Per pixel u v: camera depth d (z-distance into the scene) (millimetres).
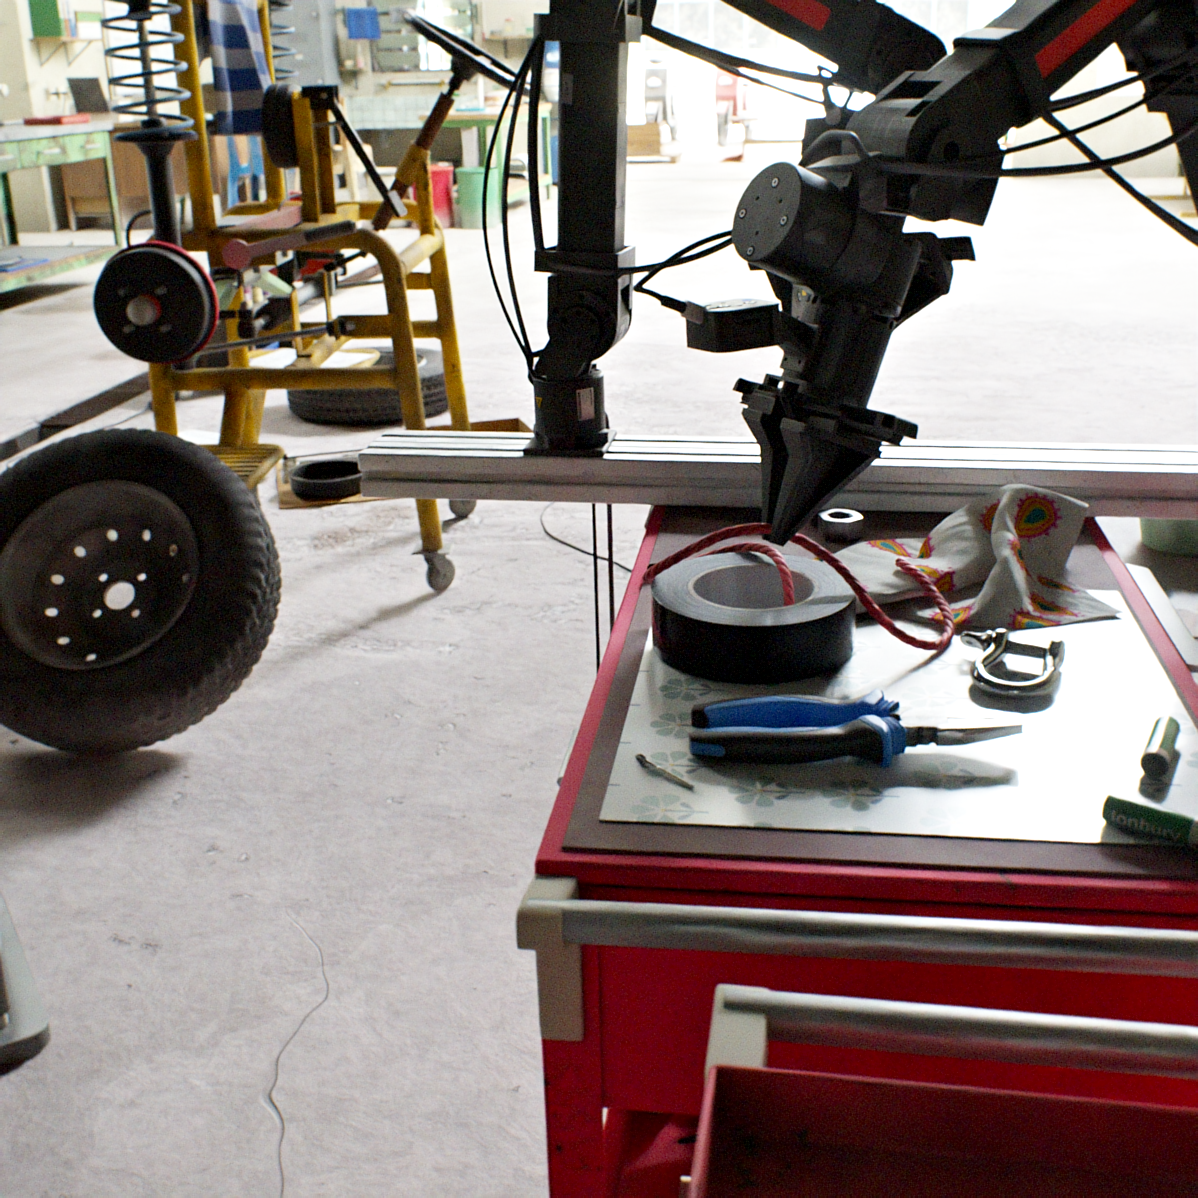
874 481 1156
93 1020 1786
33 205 10092
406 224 9903
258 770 2406
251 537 2490
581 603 3104
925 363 5368
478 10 12698
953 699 826
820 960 675
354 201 3454
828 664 862
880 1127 534
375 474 1230
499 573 3294
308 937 1945
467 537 3545
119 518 2606
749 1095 539
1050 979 664
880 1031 559
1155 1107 513
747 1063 546
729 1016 566
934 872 659
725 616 852
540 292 7158
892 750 751
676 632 864
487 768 2395
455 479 1220
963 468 1141
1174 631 925
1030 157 12450
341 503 3831
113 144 9928
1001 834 684
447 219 9830
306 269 3754
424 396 4661
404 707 2626
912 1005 566
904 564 977
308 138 3035
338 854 2146
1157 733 749
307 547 3498
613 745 783
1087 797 716
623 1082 713
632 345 5817
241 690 2712
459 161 12895
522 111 10435
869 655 888
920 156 838
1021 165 12482
